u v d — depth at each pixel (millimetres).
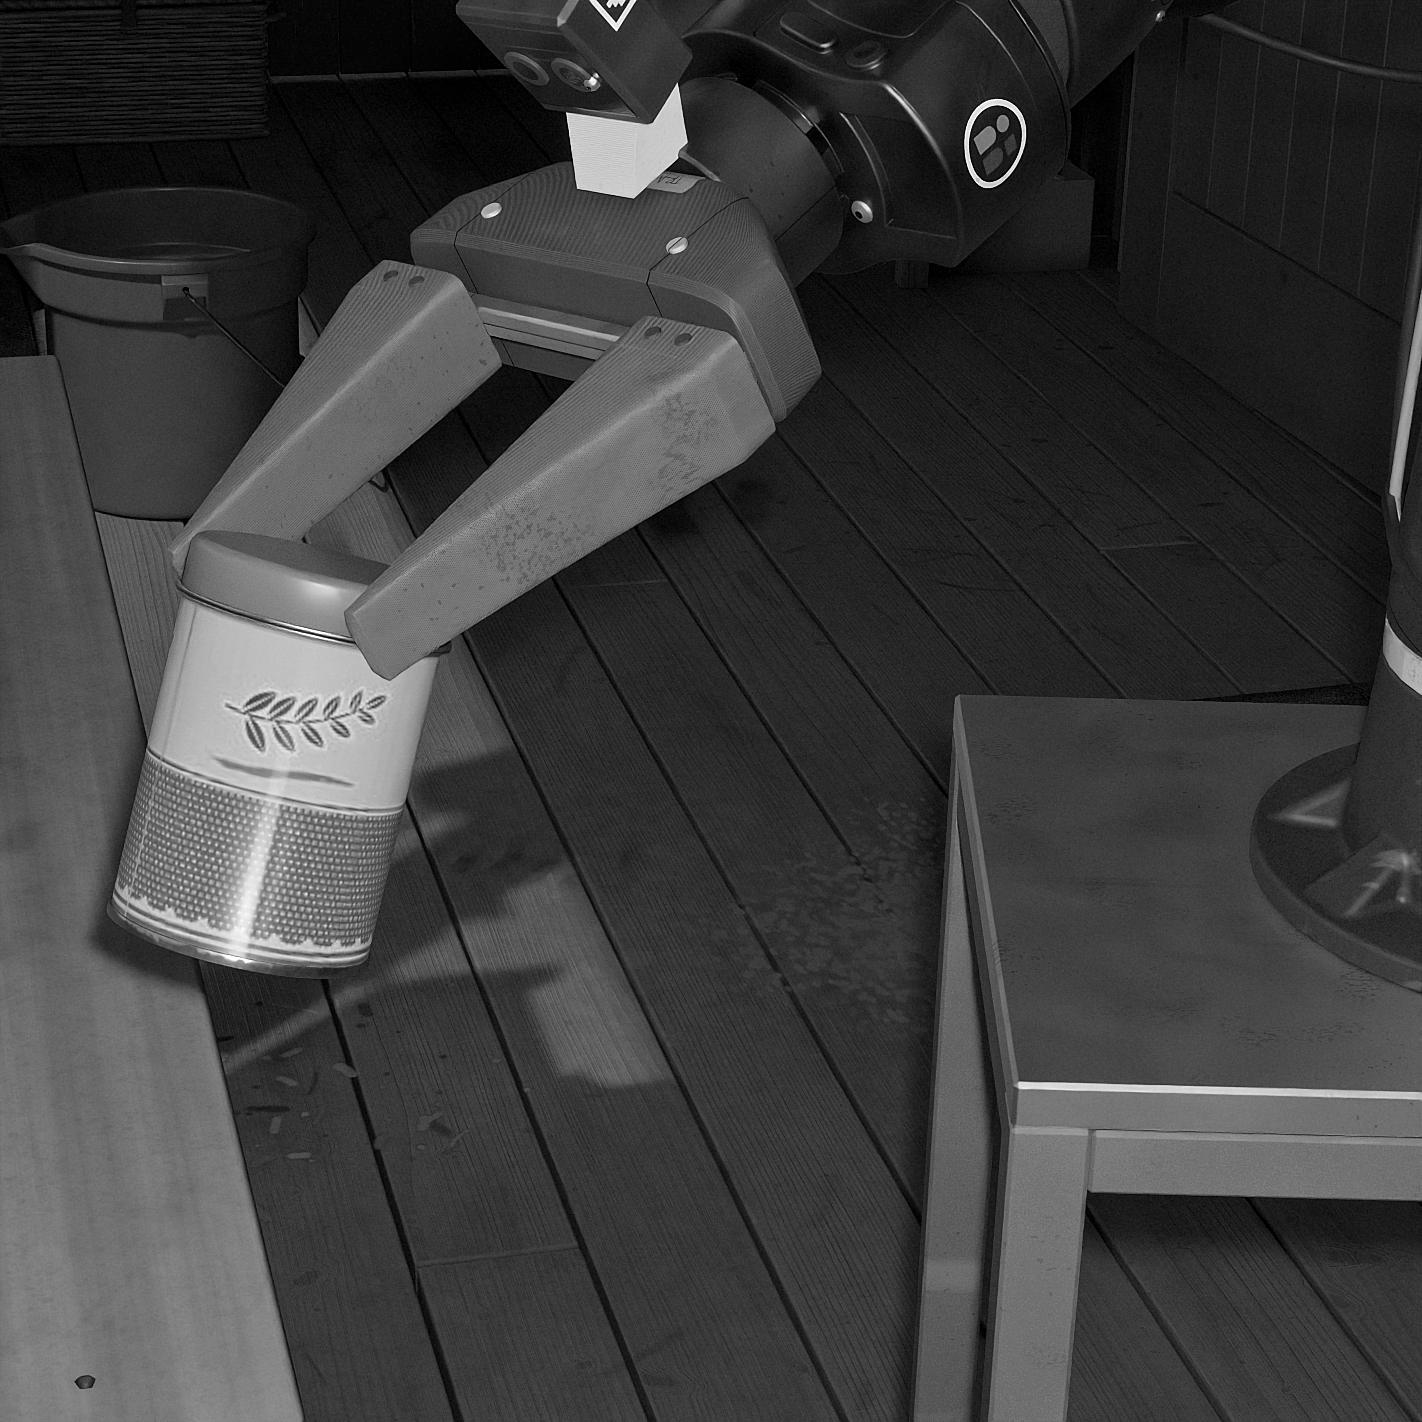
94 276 3340
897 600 3309
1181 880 1084
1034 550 3453
